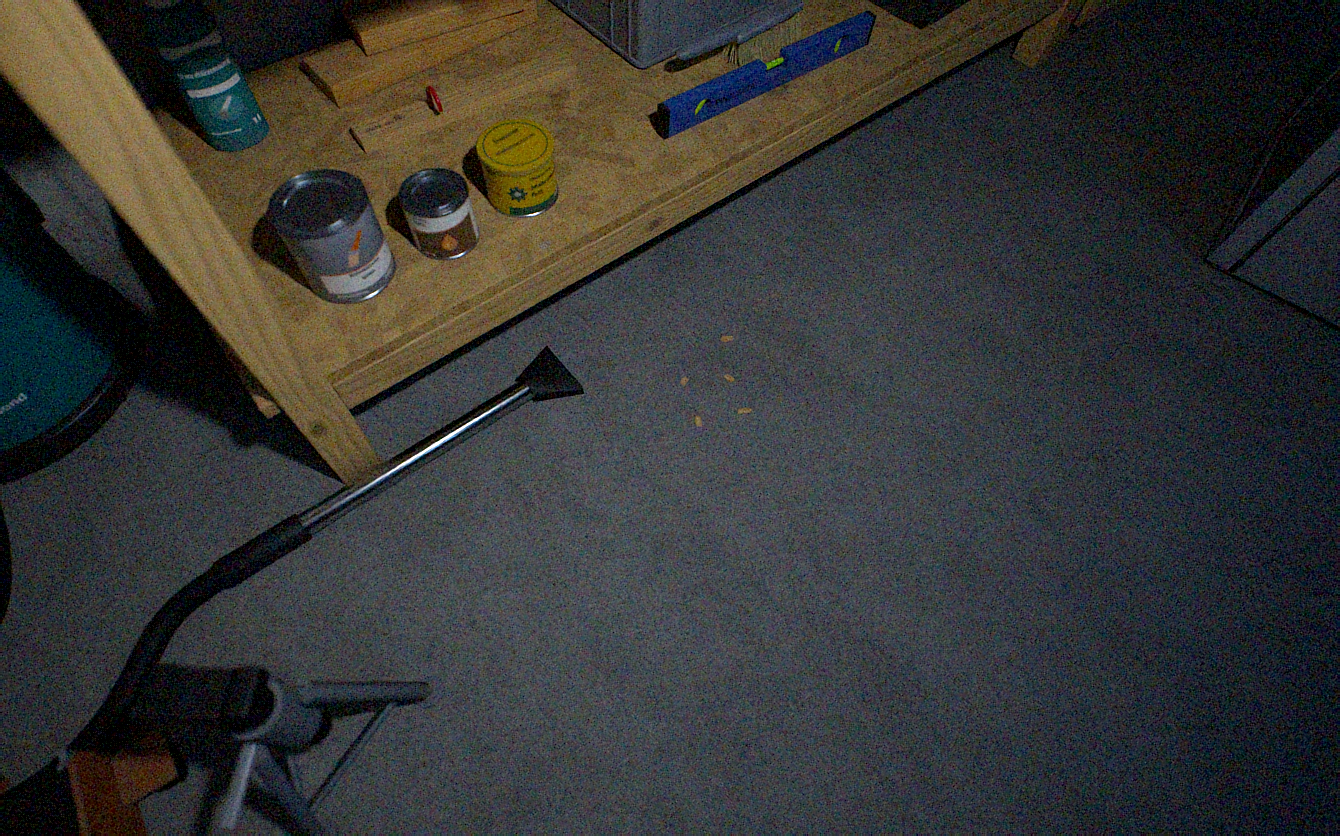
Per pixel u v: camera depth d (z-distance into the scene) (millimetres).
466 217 922
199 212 608
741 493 1044
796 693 907
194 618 918
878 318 1223
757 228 1317
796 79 1190
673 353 1165
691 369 1151
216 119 989
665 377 1141
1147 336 1232
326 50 1108
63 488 997
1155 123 1532
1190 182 1441
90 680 875
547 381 1091
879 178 1402
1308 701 933
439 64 1163
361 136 1039
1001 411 1139
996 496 1062
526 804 830
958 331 1217
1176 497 1076
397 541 982
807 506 1039
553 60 1152
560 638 927
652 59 1173
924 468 1080
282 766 838
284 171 1023
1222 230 1342
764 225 1322
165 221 594
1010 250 1320
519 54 1188
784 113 1144
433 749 855
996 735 893
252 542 932
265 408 829
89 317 962
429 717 872
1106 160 1463
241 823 807
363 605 936
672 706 892
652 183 1048
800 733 883
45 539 960
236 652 899
